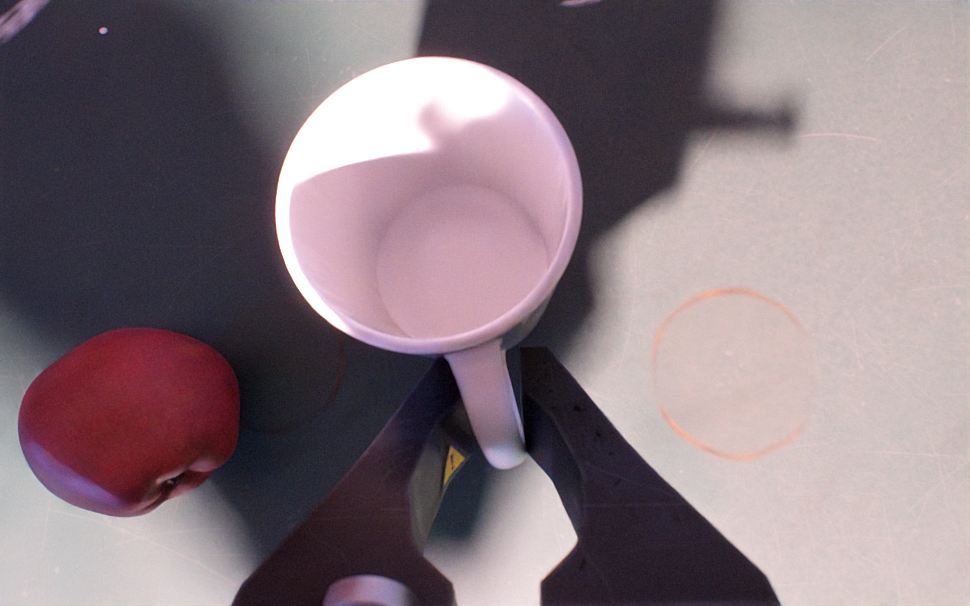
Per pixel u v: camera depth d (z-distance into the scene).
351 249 0.174
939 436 0.193
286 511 0.206
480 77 0.128
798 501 0.193
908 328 0.200
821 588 0.188
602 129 0.222
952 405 0.195
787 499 0.194
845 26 0.222
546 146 0.133
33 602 0.207
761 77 0.221
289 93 0.236
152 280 0.226
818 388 0.199
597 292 0.211
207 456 0.170
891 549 0.188
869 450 0.194
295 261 0.123
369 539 0.099
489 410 0.126
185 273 0.225
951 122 0.212
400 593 0.080
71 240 0.232
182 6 0.247
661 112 0.222
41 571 0.209
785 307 0.205
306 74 0.237
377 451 0.119
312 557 0.097
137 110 0.240
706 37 0.226
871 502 0.191
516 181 0.183
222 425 0.175
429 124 0.157
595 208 0.217
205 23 0.245
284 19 0.242
